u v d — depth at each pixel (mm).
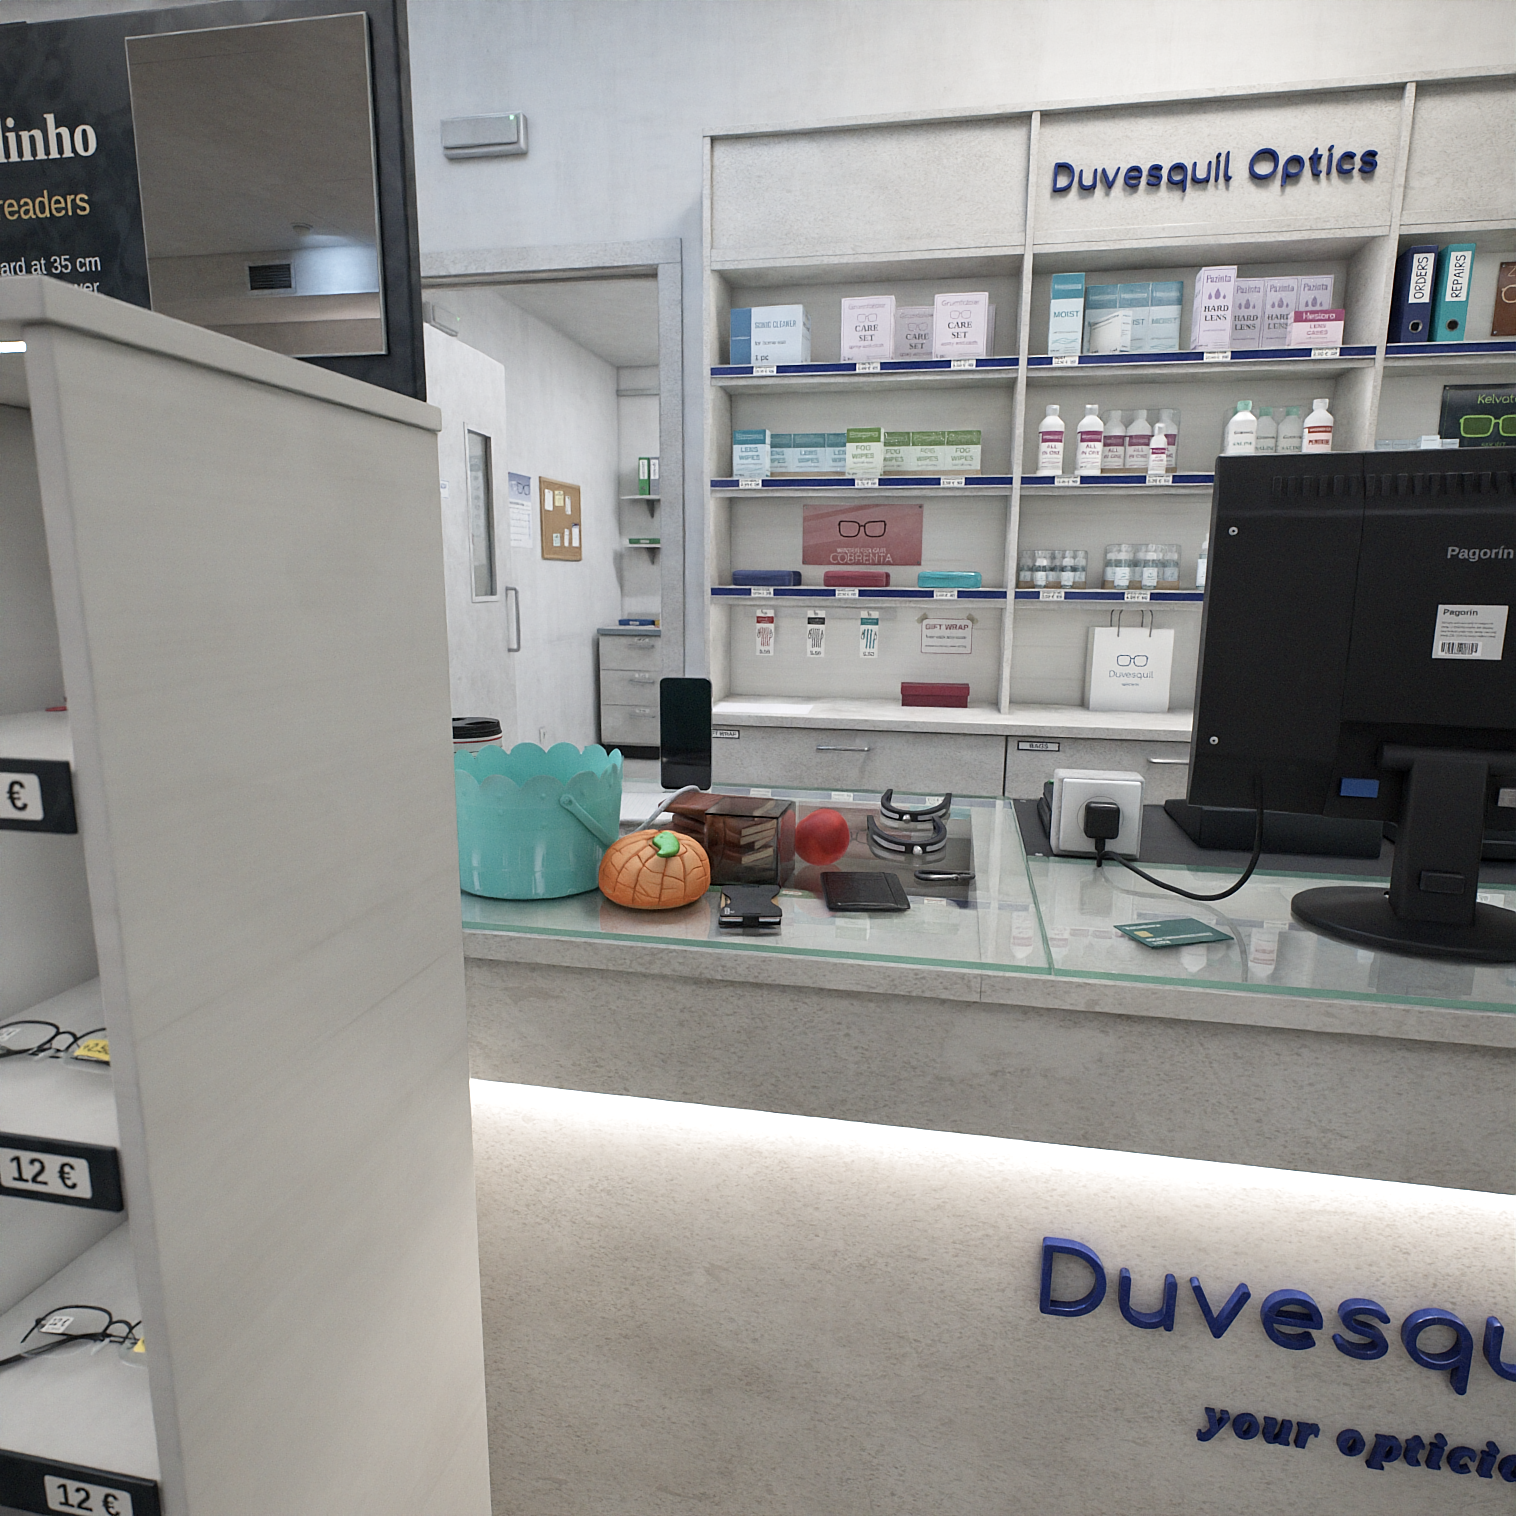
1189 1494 943
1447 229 2174
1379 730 886
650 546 6855
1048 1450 964
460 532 3687
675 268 2738
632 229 2753
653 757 6776
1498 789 860
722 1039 892
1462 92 2138
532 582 5676
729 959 844
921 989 816
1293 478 859
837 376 2474
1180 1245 901
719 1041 893
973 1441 978
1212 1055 810
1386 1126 793
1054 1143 849
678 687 1418
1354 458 857
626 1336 1034
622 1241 1015
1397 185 2173
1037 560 2512
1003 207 2349
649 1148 989
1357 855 1142
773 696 2876
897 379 2448
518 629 4149
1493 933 842
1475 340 2407
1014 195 2339
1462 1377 861
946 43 2523
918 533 2735
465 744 1112
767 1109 896
